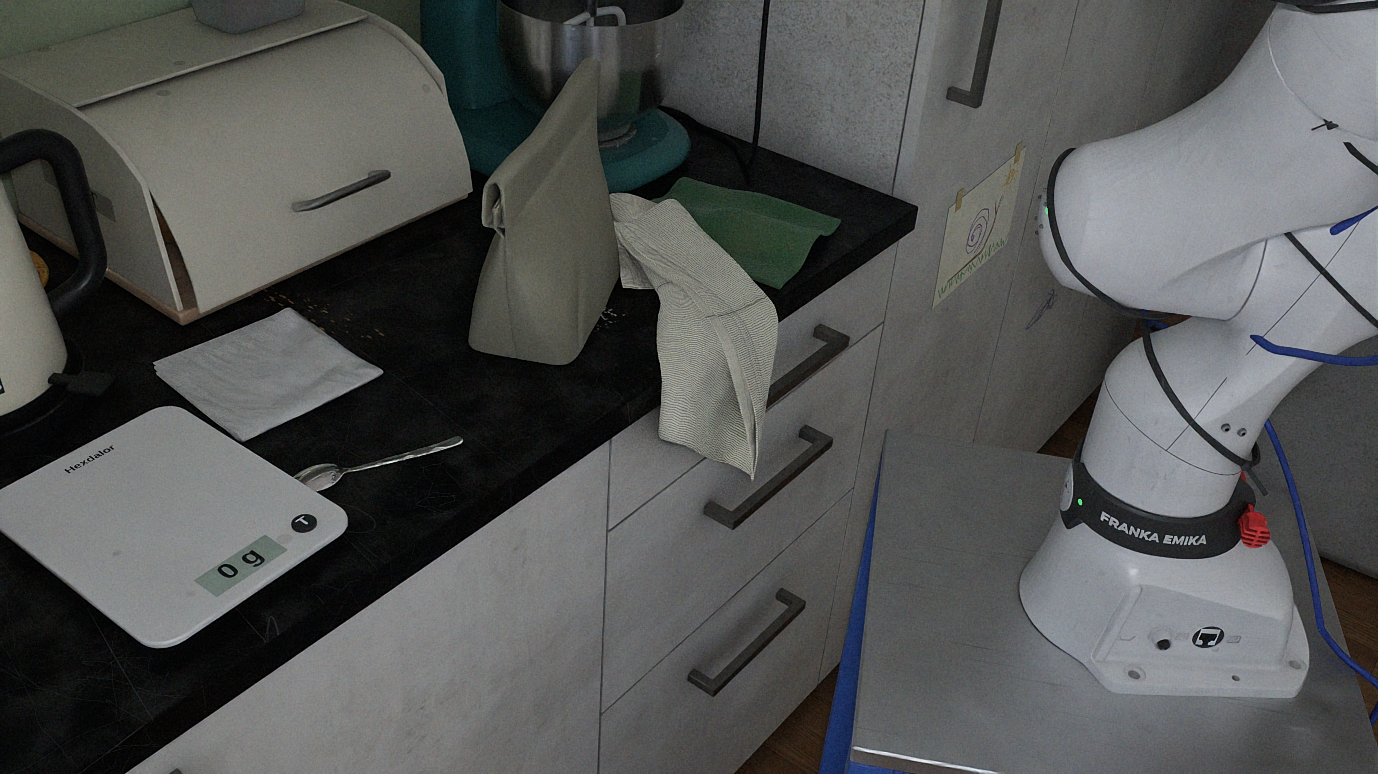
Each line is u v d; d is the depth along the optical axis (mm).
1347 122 622
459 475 987
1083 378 2449
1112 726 912
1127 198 770
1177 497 880
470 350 1127
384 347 1122
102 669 805
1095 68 1772
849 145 1441
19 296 946
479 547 1023
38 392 978
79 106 1101
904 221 1399
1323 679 962
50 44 1216
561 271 1084
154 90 1149
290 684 900
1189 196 737
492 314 1074
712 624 1469
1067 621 964
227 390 1049
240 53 1213
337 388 1055
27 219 1237
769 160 1487
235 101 1163
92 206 1024
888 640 969
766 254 1289
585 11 1355
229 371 1070
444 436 1025
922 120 1375
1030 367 2113
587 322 1143
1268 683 943
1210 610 923
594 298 1154
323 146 1192
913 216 1414
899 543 1060
